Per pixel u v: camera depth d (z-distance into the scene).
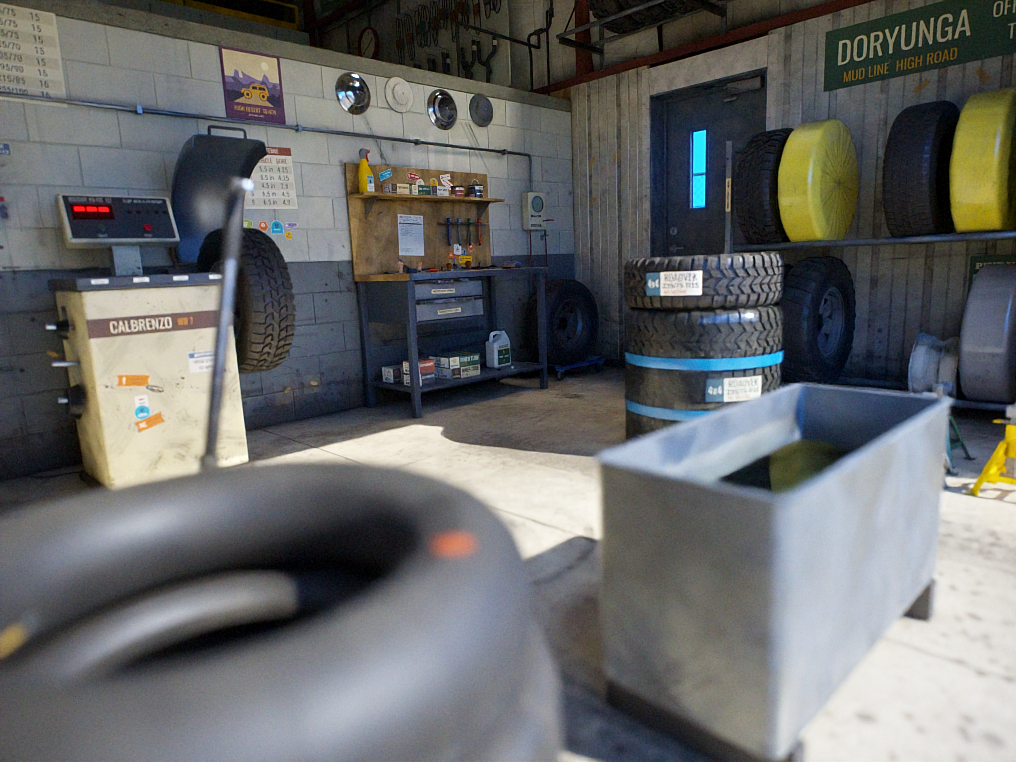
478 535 0.762
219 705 0.488
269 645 0.553
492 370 4.854
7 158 3.156
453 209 4.978
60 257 3.342
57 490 3.070
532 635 0.863
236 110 3.858
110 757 0.452
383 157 4.565
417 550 0.756
